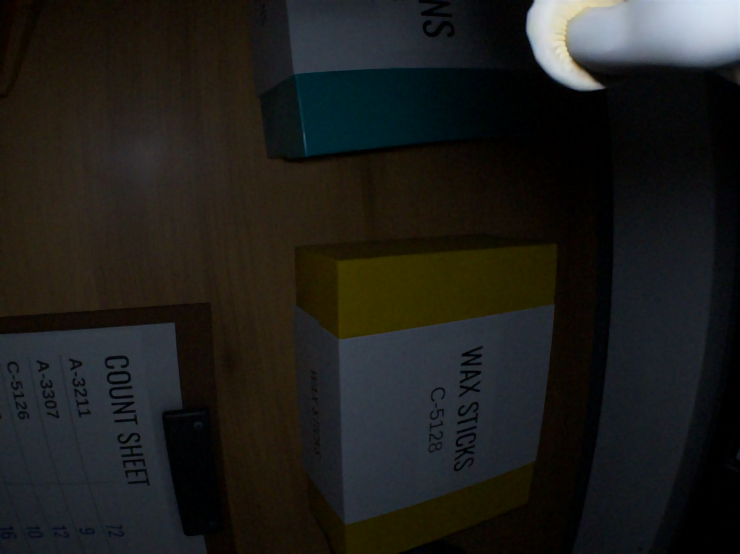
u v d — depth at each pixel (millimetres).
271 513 347
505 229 390
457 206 367
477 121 272
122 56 249
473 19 259
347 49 233
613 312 371
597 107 426
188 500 304
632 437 362
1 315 243
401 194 345
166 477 303
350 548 291
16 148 231
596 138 437
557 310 433
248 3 270
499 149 374
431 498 310
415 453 296
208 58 273
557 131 398
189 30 264
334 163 321
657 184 312
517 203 391
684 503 351
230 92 283
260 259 312
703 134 265
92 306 271
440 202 360
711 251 279
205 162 286
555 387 452
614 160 344
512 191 387
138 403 287
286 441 342
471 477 322
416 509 307
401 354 278
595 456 404
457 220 369
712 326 295
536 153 391
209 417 305
